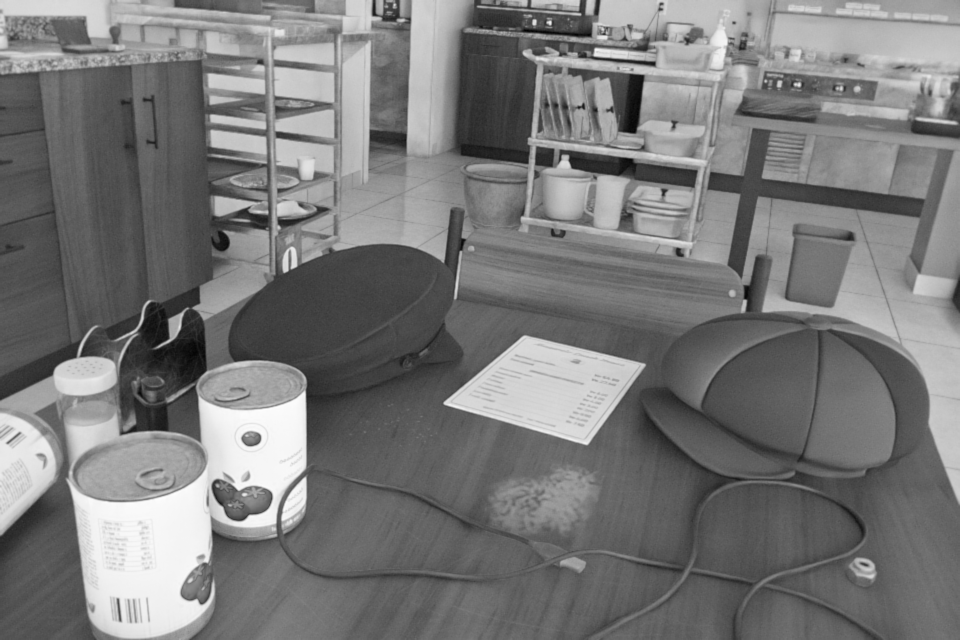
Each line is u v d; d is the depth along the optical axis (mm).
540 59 3493
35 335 2301
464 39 5863
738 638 539
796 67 5160
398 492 677
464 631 535
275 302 865
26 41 2565
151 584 482
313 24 3077
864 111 5128
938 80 4932
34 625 515
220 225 3106
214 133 3663
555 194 3754
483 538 628
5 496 560
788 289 3542
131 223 2578
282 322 831
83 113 2318
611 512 671
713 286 1096
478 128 6041
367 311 809
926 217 3847
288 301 856
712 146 3815
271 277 3108
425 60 5785
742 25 5861
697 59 3340
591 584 586
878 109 5099
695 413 784
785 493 715
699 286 1102
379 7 6213
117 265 2553
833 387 711
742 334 765
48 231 2278
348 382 811
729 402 727
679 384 764
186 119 2732
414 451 739
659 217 3590
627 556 604
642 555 621
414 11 5699
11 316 2213
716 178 5616
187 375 815
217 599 547
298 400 591
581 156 5857
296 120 4277
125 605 484
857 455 711
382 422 784
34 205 2218
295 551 598
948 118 3408
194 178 2826
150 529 469
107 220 2479
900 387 724
